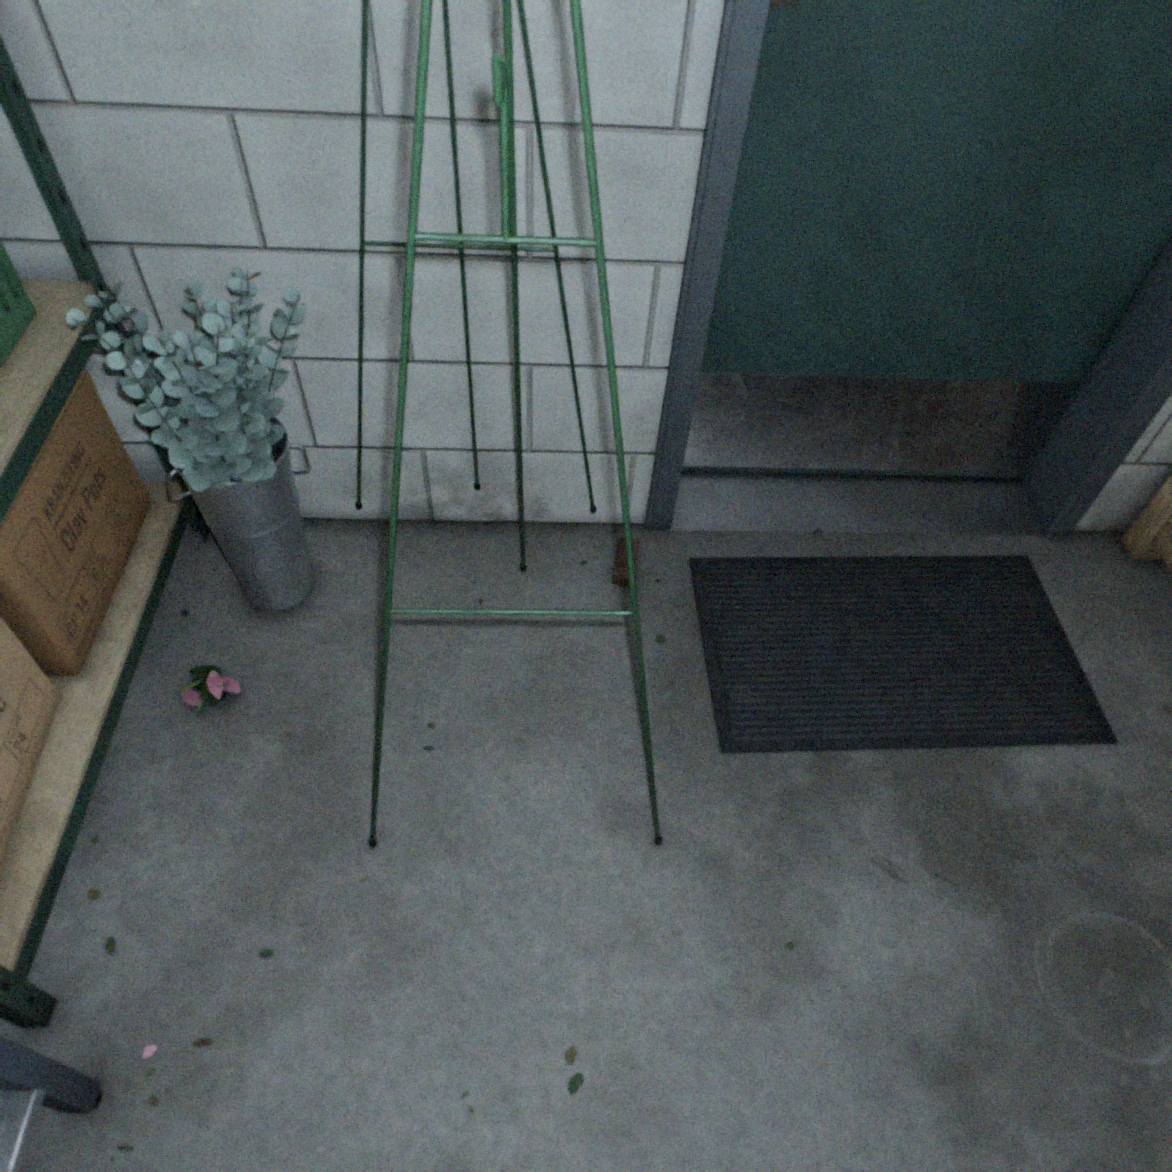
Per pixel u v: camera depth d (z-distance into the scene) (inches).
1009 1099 47.03
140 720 58.23
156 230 50.74
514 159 30.26
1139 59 50.68
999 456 75.14
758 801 57.07
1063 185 56.46
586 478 67.48
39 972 48.26
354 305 55.01
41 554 49.40
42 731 50.59
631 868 53.80
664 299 55.35
